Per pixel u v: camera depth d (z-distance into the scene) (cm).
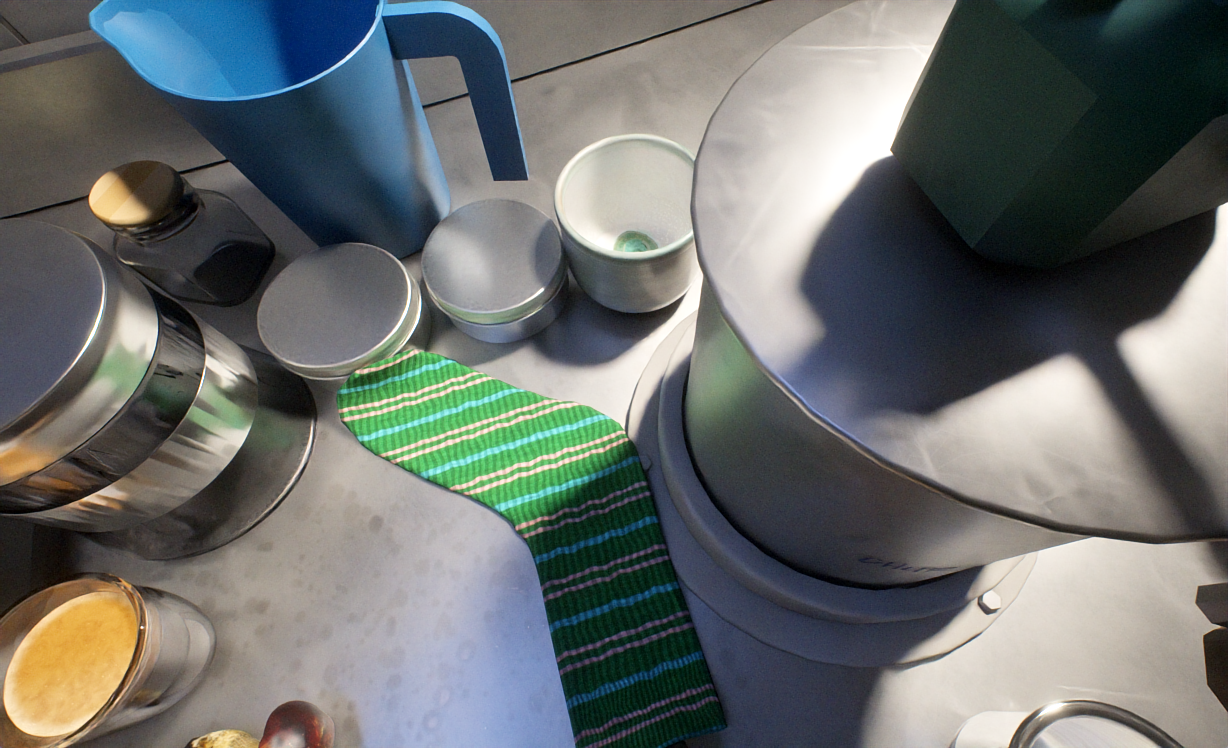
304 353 31.9
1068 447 11.9
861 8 18.0
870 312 13.3
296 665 28.9
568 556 30.0
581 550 30.1
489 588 29.9
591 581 29.5
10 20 34.8
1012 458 11.9
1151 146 9.5
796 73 16.9
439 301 33.6
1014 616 28.5
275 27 34.6
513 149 35.9
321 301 33.4
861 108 15.7
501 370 35.2
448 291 33.3
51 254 23.1
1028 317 12.9
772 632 27.8
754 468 19.7
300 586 30.4
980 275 13.3
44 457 21.7
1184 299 12.9
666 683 27.4
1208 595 14.2
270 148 29.0
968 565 19.7
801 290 13.7
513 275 33.6
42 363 21.1
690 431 26.9
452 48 30.1
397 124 31.8
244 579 30.7
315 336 32.4
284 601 30.2
